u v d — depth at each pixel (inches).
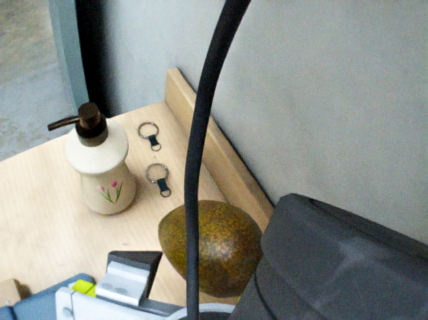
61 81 62.38
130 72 27.33
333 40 7.51
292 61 9.31
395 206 7.54
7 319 5.40
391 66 6.21
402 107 6.37
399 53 5.84
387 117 6.92
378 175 7.84
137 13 20.15
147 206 15.09
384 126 7.11
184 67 16.57
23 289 11.12
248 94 12.25
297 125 10.35
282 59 9.69
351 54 7.18
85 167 10.32
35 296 6.12
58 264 12.38
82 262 12.77
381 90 6.78
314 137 9.80
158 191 15.66
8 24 71.11
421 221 6.75
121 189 13.05
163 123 18.04
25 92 58.77
